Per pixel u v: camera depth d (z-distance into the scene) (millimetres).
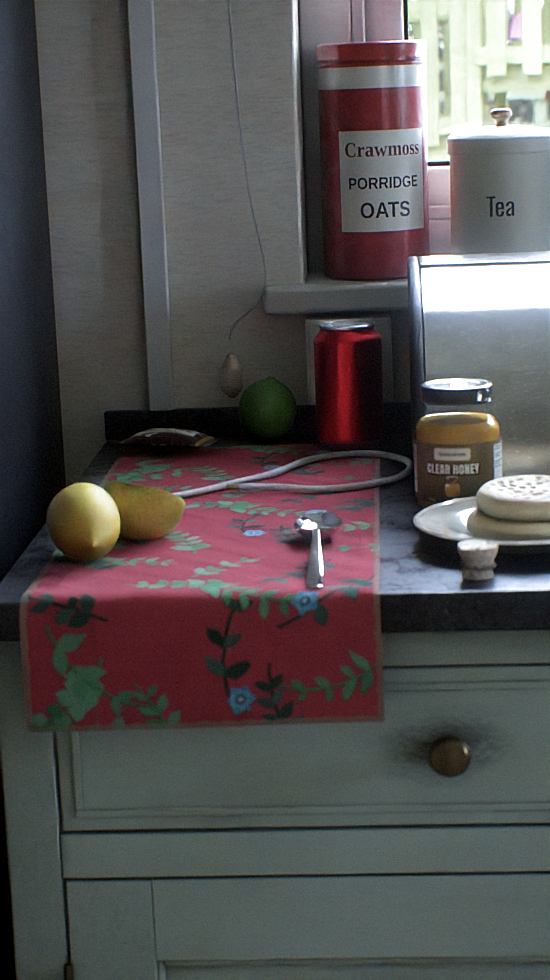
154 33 1902
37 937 1451
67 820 1432
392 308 1929
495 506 1461
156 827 1429
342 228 1953
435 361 1673
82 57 1920
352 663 1360
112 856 1434
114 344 1980
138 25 1895
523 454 1653
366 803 1416
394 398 1976
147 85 1906
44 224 1895
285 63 1910
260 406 1914
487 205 1927
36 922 1449
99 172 1943
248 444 1936
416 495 1610
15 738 1418
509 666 1388
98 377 1988
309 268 2067
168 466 1837
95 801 1428
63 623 1369
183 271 1960
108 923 1446
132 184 1944
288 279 1956
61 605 1371
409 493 1680
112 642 1369
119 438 1986
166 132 1931
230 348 1974
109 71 1921
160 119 1928
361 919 1434
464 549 1378
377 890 1429
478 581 1382
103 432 2000
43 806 1429
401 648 1388
